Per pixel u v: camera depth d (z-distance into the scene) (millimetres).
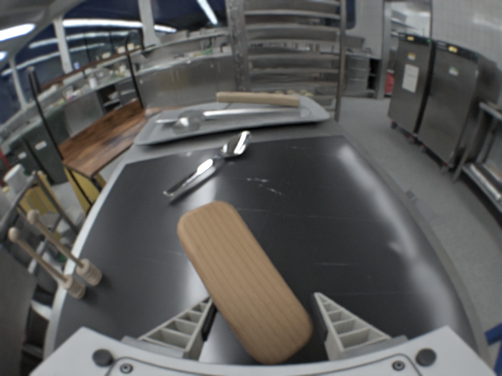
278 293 94
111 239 219
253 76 1248
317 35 838
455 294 125
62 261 996
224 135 401
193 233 102
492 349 329
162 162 344
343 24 754
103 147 722
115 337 131
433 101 1399
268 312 88
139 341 57
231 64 2834
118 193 289
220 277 93
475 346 73
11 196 576
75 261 150
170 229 228
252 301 90
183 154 357
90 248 208
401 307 135
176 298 165
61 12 1652
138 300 162
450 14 959
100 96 2772
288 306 91
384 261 174
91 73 2892
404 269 162
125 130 831
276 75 1255
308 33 830
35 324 512
